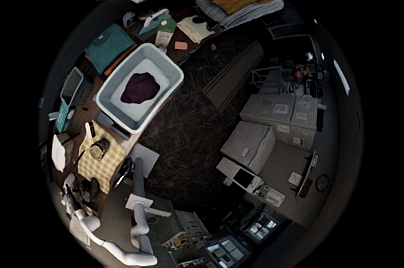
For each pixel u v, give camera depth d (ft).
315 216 1.428
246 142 5.952
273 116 5.019
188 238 3.951
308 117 3.245
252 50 7.003
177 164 5.928
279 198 3.944
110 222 1.521
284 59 11.402
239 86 6.963
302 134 3.741
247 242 7.059
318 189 2.255
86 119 1.104
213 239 6.349
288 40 9.538
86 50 0.516
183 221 5.457
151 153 5.009
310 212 1.894
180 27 1.717
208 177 7.401
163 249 3.103
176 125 5.417
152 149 5.037
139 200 2.201
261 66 7.992
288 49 10.368
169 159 5.619
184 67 4.864
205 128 6.324
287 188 3.972
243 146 5.937
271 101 5.684
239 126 7.156
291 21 5.271
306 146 3.961
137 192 2.458
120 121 1.195
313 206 1.971
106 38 0.665
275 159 5.649
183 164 6.125
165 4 1.197
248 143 5.806
